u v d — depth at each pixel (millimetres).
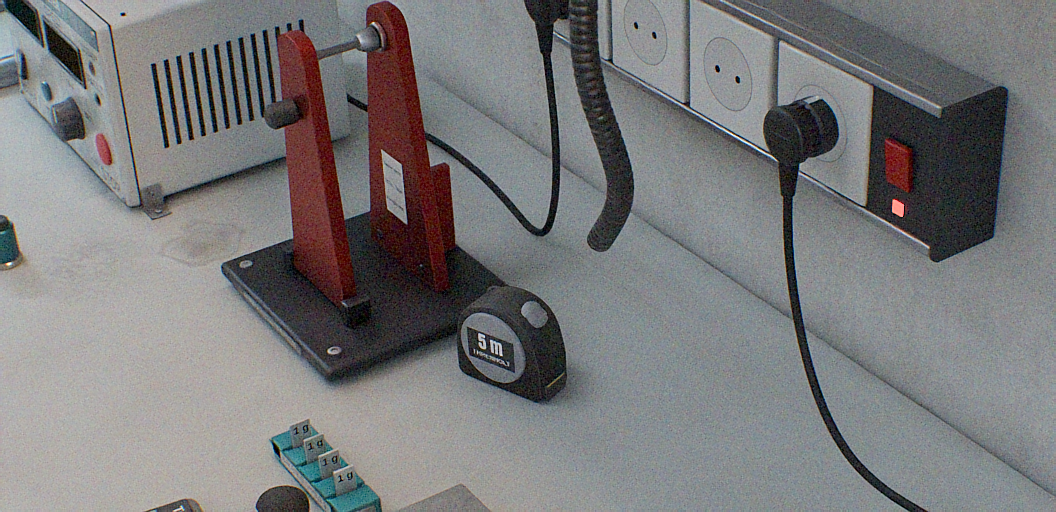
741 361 1192
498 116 1528
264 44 1407
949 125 961
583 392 1169
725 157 1250
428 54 1606
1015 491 1056
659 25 1174
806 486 1072
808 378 1093
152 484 1102
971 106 965
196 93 1391
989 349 1070
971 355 1087
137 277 1323
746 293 1266
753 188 1233
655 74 1198
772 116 1044
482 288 1254
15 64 1631
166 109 1382
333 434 1141
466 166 1448
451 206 1284
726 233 1281
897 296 1132
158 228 1387
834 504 1055
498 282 1260
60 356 1233
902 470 1080
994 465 1079
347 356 1187
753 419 1134
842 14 1078
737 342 1212
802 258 1210
